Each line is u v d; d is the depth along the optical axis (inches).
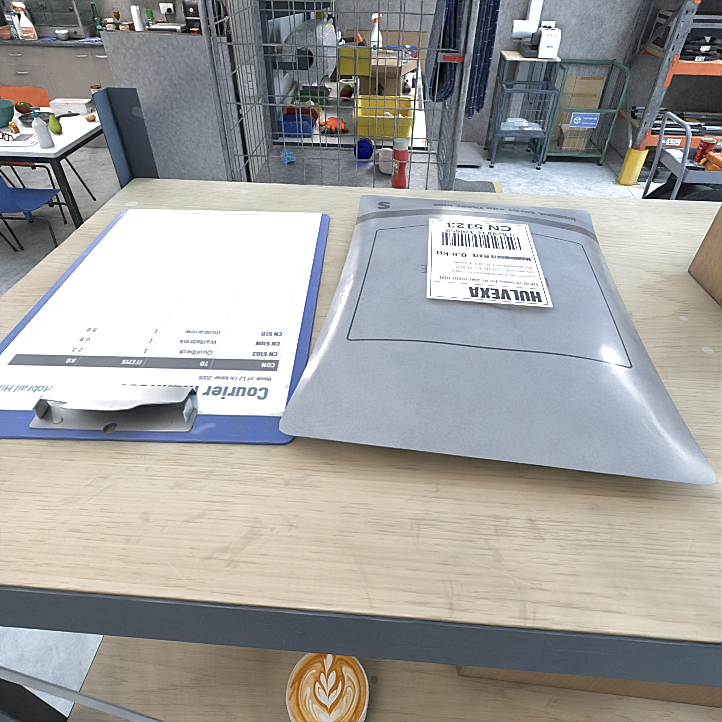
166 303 15.77
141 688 22.07
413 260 15.10
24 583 9.15
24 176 169.03
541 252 15.68
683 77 180.39
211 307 15.64
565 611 8.90
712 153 95.26
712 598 9.11
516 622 8.75
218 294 16.20
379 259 15.64
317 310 15.85
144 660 22.92
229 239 19.06
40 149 105.40
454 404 11.20
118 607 9.30
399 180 73.47
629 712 21.64
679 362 14.15
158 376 13.21
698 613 8.91
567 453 10.46
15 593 9.21
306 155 86.29
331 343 12.80
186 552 9.65
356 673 20.33
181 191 22.86
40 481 10.83
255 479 10.95
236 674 22.54
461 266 14.53
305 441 11.78
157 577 9.27
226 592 9.07
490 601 9.02
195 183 23.60
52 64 172.07
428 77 66.14
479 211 18.37
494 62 181.56
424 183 77.39
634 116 175.47
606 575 9.41
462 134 198.79
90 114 119.84
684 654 8.84
